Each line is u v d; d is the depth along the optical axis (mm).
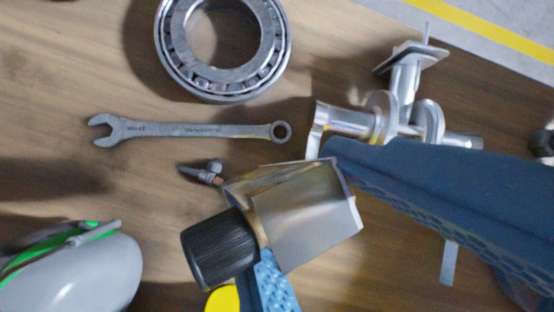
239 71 228
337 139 93
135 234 238
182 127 239
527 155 293
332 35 266
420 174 52
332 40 266
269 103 256
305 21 263
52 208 229
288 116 258
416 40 278
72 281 144
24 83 228
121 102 239
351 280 263
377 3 1241
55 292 137
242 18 255
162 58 225
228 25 253
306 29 263
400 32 276
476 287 281
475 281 281
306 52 262
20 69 228
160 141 242
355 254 264
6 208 225
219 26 252
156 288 239
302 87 261
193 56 224
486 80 288
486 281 283
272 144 256
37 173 228
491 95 289
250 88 234
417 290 272
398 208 67
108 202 235
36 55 230
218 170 238
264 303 70
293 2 262
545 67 1356
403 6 1258
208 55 250
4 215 224
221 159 243
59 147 231
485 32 1313
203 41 249
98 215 234
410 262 272
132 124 234
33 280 136
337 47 267
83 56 235
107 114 231
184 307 242
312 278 258
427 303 273
